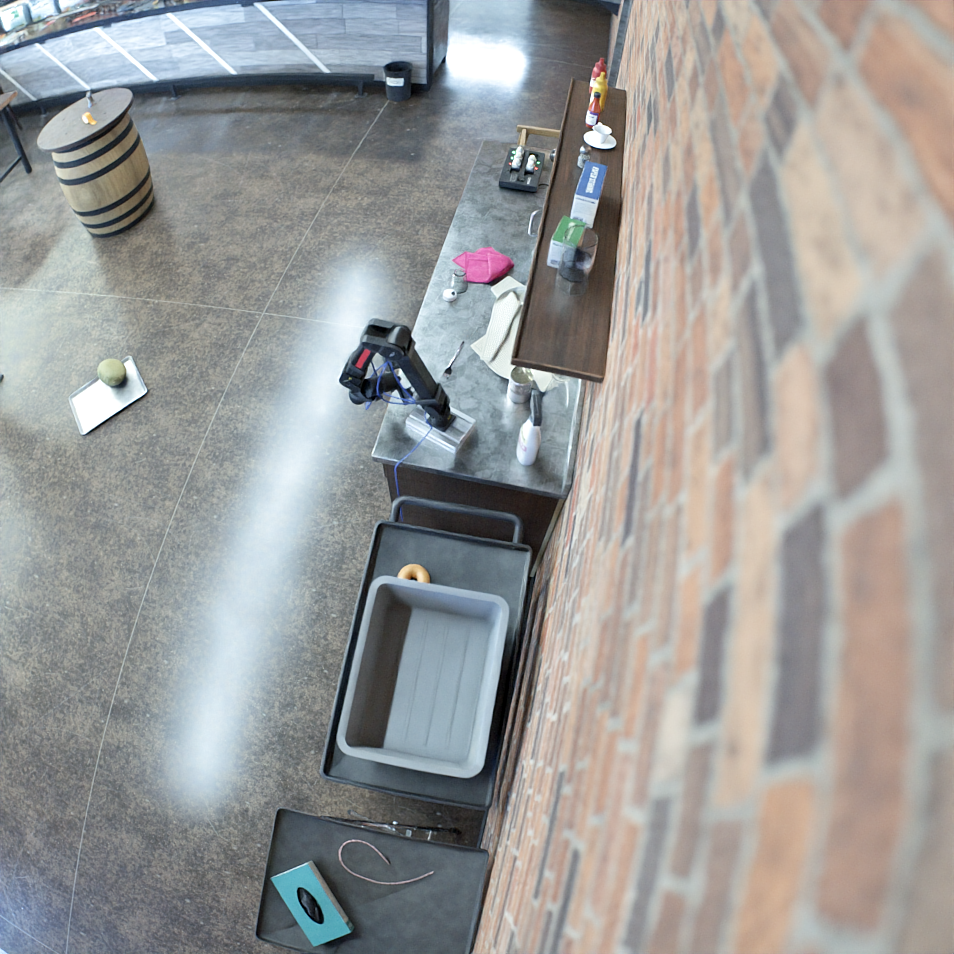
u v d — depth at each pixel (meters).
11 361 3.240
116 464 2.951
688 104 0.924
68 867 2.004
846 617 0.281
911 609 0.224
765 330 0.482
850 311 0.329
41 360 3.245
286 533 2.839
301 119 4.386
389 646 1.795
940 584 0.206
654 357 0.966
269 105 4.511
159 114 4.531
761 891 0.265
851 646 0.268
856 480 0.300
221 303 3.452
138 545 2.764
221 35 4.194
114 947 1.850
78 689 2.416
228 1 3.672
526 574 1.895
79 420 3.057
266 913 1.448
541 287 1.714
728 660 0.430
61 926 1.843
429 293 2.314
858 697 0.248
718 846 0.341
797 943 0.208
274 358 3.278
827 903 0.203
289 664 2.568
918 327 0.250
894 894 0.162
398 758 1.535
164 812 2.210
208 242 3.695
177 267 3.591
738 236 0.587
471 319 2.264
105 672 2.470
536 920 0.798
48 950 1.757
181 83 4.494
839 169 0.346
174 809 2.223
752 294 0.526
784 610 0.358
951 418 0.216
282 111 4.455
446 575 1.906
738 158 0.604
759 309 0.503
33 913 1.840
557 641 1.455
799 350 0.405
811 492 0.355
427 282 3.559
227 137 4.283
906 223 0.261
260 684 2.519
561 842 0.813
